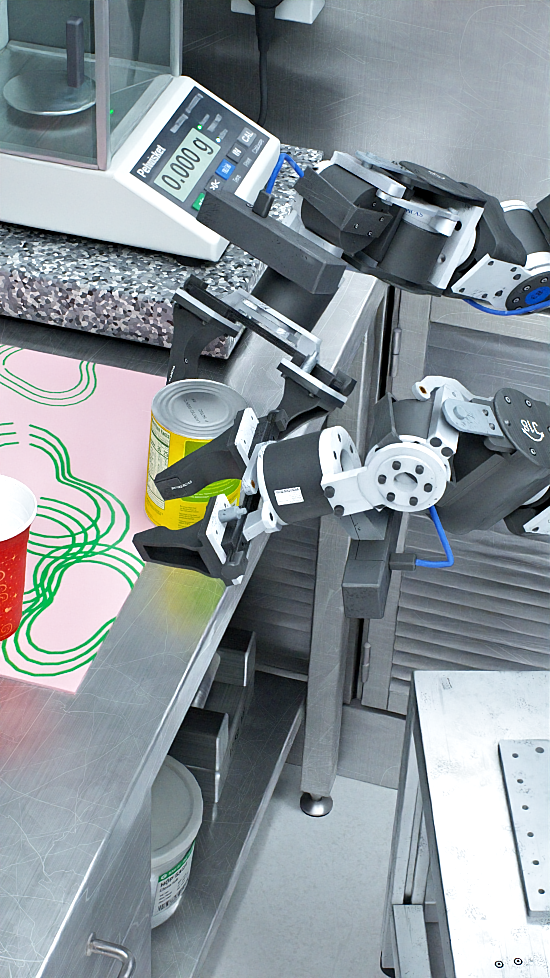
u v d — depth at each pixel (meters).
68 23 1.564
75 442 1.588
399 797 2.112
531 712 1.969
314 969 2.279
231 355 1.706
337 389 1.441
